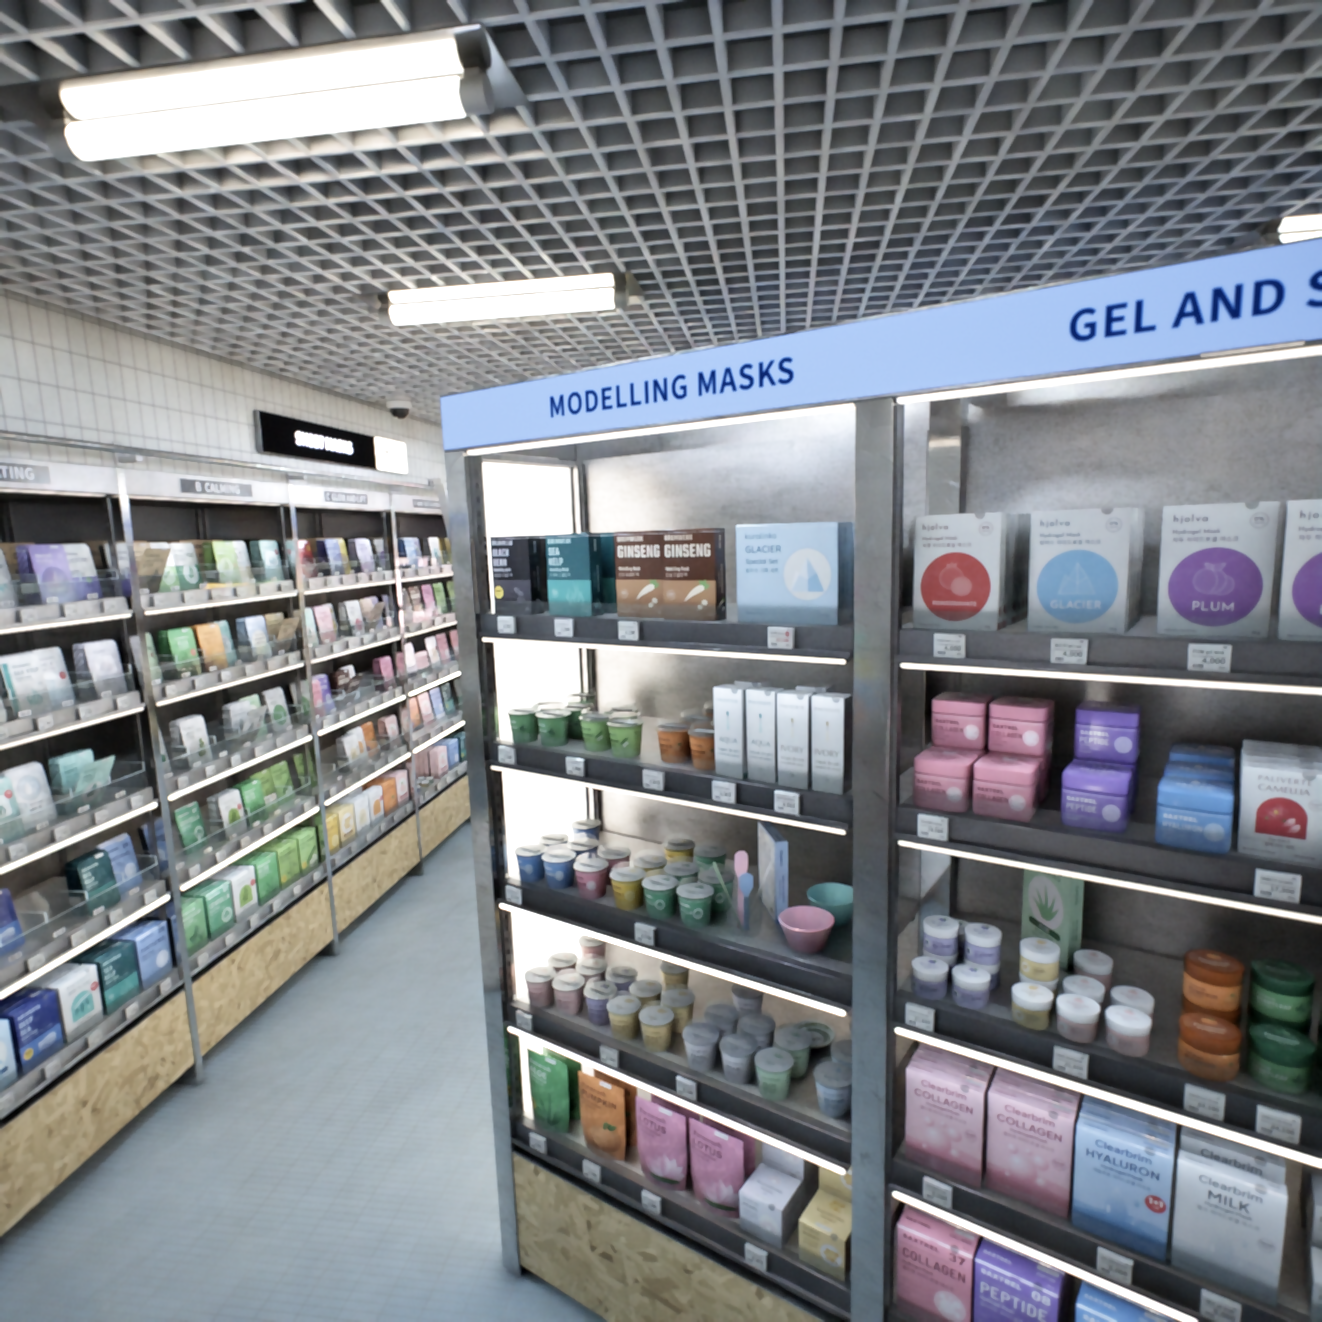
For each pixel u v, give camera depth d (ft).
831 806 4.624
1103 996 4.265
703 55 4.150
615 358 10.753
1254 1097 3.676
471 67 3.988
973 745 4.480
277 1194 7.824
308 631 11.962
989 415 6.073
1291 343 3.116
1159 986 4.575
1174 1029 4.185
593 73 4.239
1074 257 7.245
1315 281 3.099
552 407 5.256
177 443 9.205
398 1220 7.476
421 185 5.415
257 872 10.686
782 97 4.401
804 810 4.724
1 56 3.813
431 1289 6.774
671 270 7.447
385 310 7.838
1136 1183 4.038
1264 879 3.487
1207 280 3.281
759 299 8.300
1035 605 3.967
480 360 10.526
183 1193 7.874
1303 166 5.506
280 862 11.172
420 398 13.160
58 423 7.702
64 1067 7.715
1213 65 4.222
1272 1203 3.716
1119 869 3.834
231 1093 9.300
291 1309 6.637
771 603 4.693
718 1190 5.611
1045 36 3.925
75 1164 7.824
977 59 4.261
